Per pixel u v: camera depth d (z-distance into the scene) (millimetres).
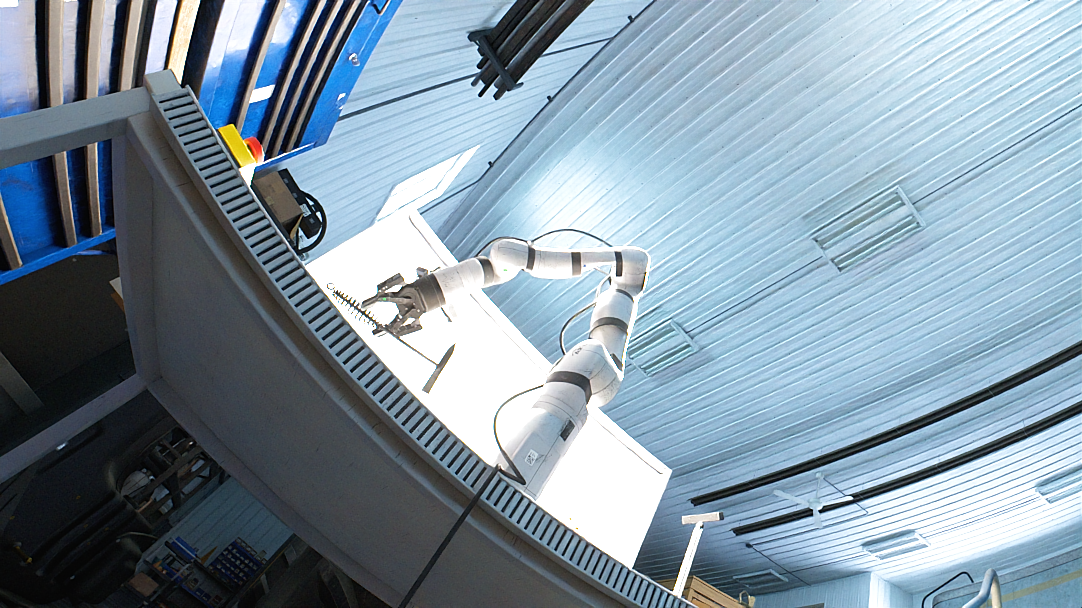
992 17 4945
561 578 446
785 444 7082
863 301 6086
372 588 615
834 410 6795
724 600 6467
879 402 6720
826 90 5159
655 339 6239
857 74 5107
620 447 1639
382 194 3032
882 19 4922
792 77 5097
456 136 3499
